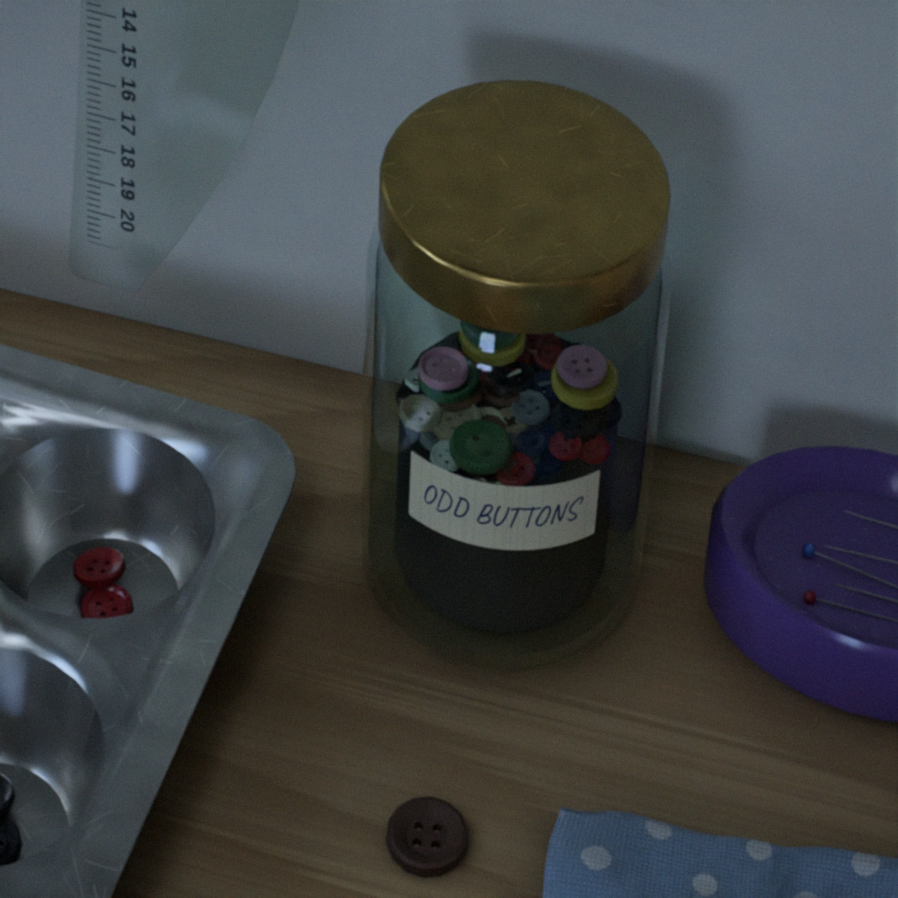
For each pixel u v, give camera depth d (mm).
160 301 827
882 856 687
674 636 747
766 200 745
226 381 810
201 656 693
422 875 683
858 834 701
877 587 738
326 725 718
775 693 734
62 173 808
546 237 668
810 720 728
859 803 708
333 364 823
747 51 719
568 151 693
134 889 676
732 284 765
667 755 716
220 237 806
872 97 717
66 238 822
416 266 668
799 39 713
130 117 719
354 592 752
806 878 683
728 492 749
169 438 749
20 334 820
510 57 741
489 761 712
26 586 745
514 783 707
